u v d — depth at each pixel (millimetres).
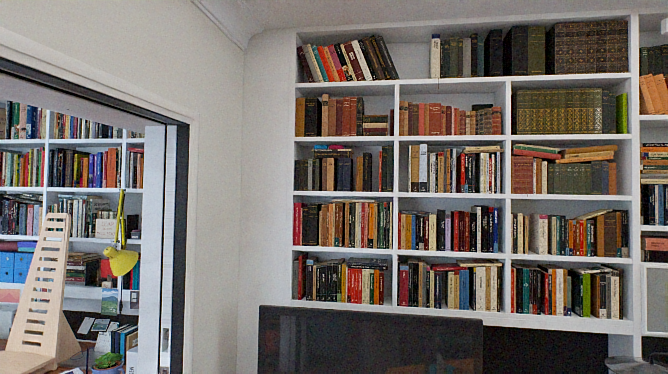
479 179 2068
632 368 1671
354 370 1802
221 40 1974
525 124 2014
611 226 1933
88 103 1283
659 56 2006
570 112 1980
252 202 2225
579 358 2127
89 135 2431
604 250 1939
